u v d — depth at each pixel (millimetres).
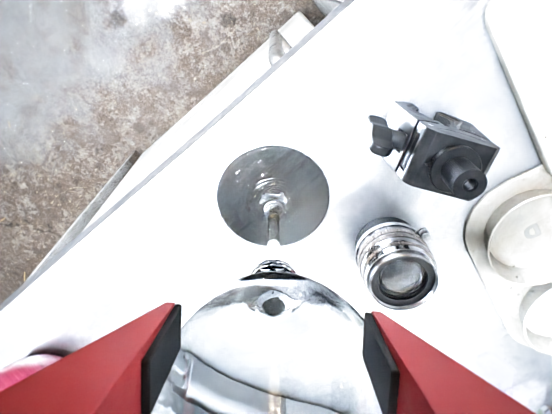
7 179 1270
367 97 280
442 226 320
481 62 272
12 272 1403
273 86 276
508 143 294
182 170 299
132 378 95
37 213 1317
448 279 340
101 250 325
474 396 86
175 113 1196
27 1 1076
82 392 81
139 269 332
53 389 81
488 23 256
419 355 103
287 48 567
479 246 324
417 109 275
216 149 293
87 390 82
